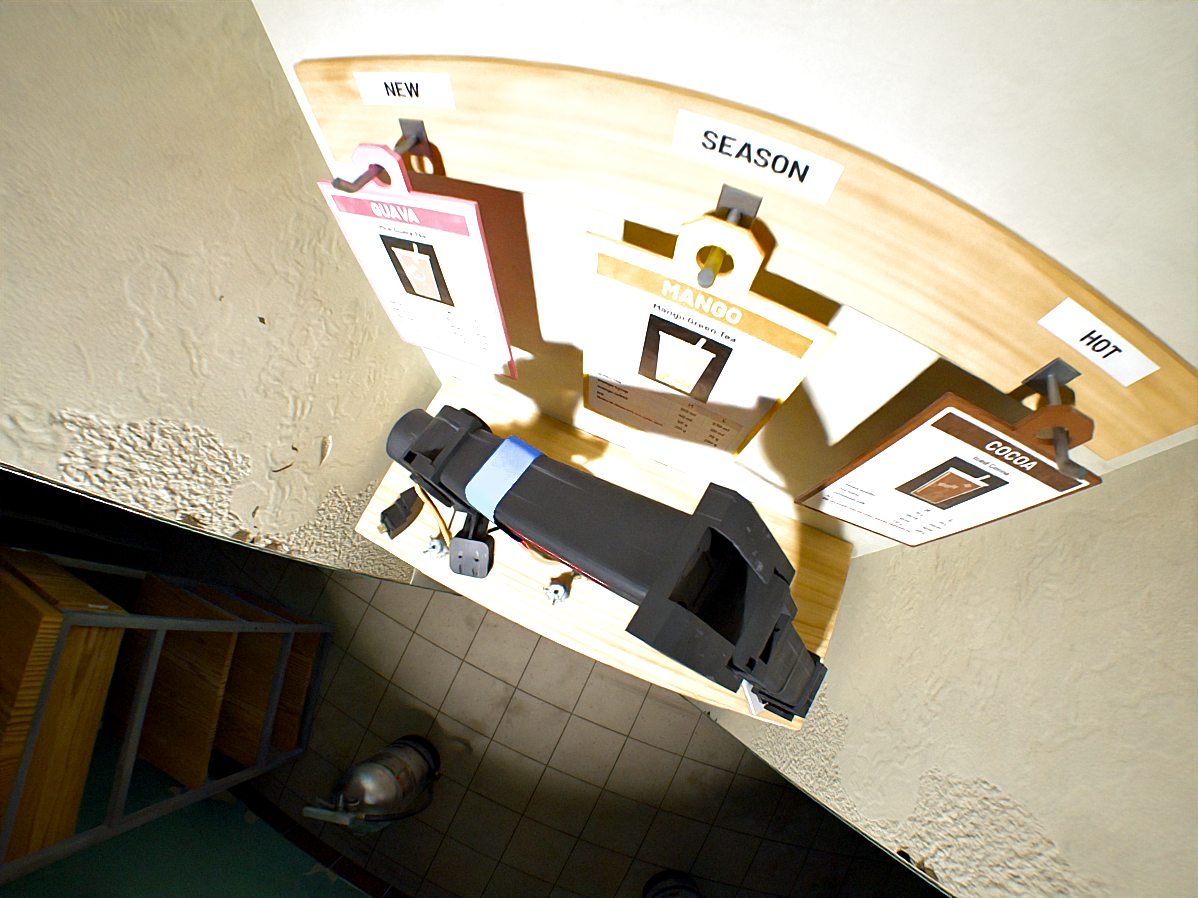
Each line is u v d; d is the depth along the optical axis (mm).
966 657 317
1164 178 90
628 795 1107
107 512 1315
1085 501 246
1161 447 182
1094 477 187
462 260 295
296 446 443
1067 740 179
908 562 486
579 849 1025
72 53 104
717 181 206
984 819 205
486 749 1144
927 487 286
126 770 453
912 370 272
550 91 190
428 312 382
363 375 519
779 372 259
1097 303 141
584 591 554
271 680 951
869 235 191
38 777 312
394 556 793
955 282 185
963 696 296
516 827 1045
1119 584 191
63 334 164
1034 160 121
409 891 916
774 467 497
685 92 172
